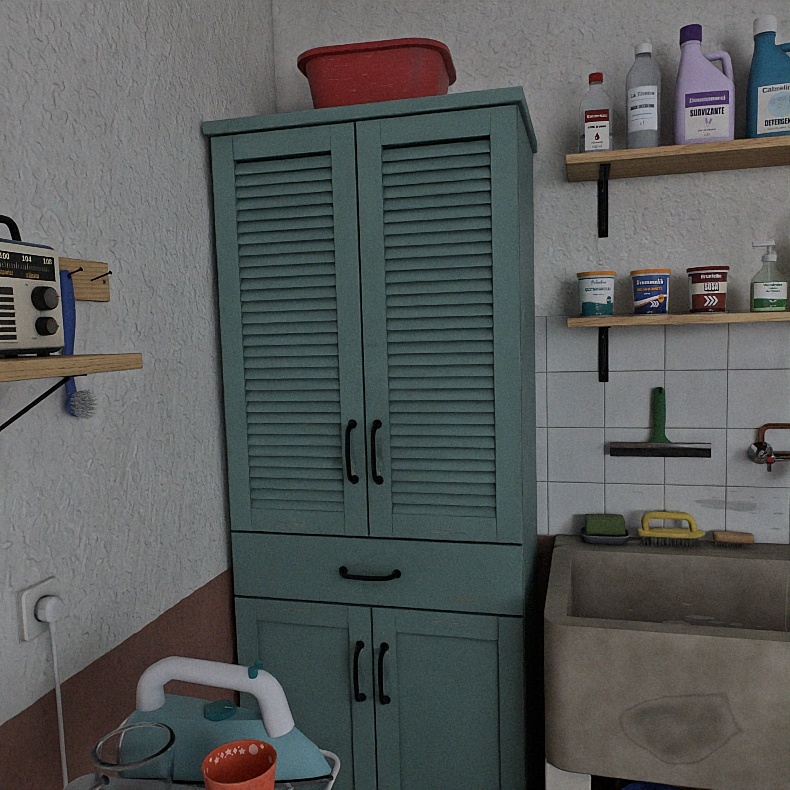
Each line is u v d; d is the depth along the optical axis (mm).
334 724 1702
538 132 1878
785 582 1697
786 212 1750
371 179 1542
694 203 1800
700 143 1582
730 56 1748
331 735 1707
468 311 1522
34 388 1146
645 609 1785
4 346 868
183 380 1571
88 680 1267
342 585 1653
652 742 1340
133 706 1393
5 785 1086
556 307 1910
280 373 1646
